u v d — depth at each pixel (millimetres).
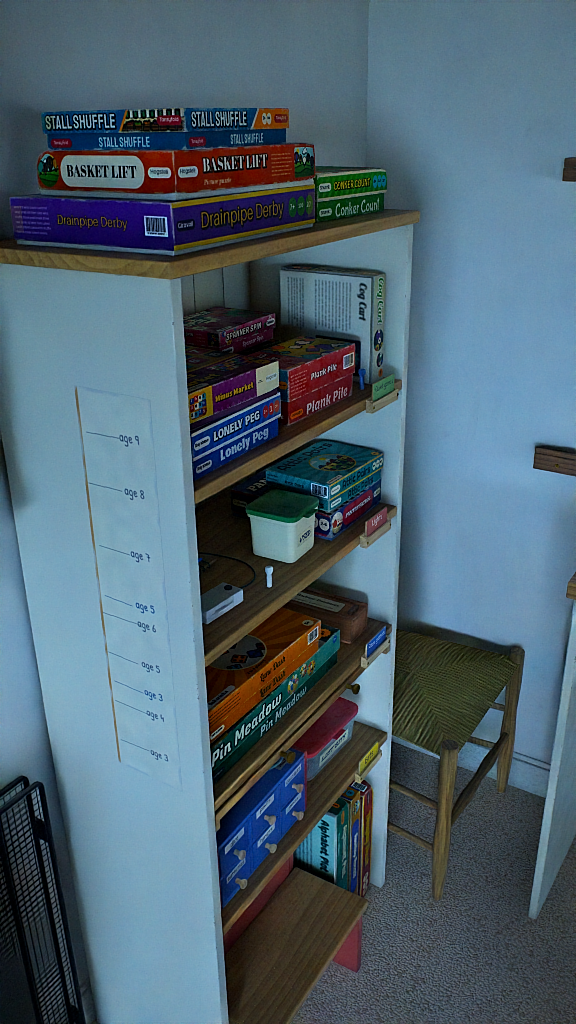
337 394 1459
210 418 1163
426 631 2412
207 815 1327
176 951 1518
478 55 1808
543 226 1862
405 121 1941
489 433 2101
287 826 1641
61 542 1279
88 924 1657
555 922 2006
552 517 2090
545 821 1895
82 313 1092
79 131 1057
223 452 1200
